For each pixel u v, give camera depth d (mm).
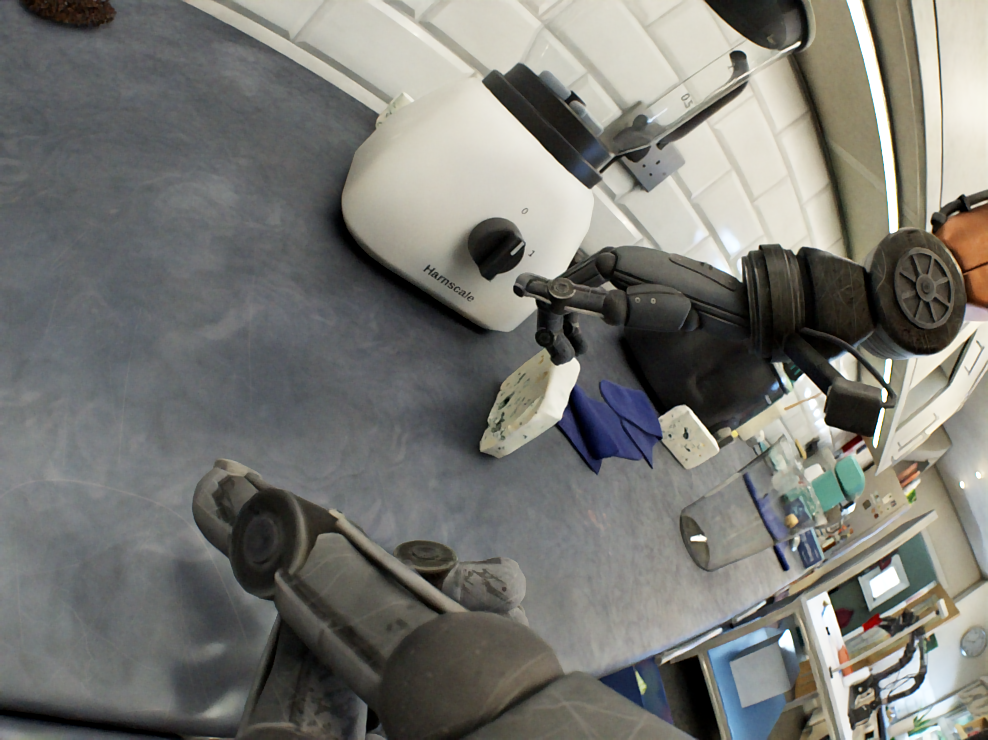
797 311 195
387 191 274
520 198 291
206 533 56
